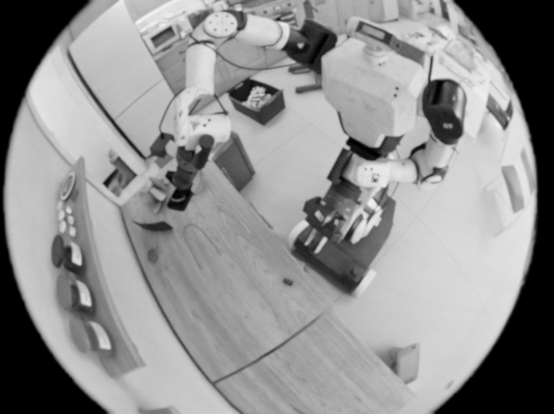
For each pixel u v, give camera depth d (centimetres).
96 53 118.8
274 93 227.1
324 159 196.6
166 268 88.5
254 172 197.9
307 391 58.4
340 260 140.9
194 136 50.8
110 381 26.2
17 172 26.4
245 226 89.8
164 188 105.2
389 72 44.8
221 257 86.4
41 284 25.7
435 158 56.2
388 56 47.6
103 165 214.8
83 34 87.0
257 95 230.9
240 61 239.2
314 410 53.3
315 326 69.5
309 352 65.6
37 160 44.3
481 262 124.3
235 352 69.7
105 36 112.2
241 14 45.9
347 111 59.5
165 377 48.8
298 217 179.4
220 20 43.4
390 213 148.5
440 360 99.5
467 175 160.2
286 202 186.6
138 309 67.9
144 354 50.5
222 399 60.5
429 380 92.4
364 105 52.9
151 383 40.6
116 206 107.6
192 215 96.6
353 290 148.1
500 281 104.2
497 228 128.7
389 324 130.7
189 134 50.0
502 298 92.3
